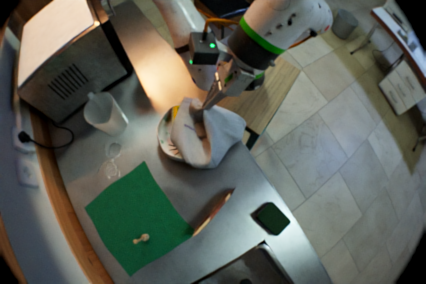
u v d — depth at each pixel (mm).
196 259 586
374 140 1587
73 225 601
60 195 627
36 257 331
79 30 489
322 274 545
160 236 607
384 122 1636
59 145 700
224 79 449
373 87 1752
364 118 1652
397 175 1474
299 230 599
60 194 630
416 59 1023
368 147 1571
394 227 1327
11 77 543
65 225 544
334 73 1791
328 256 1332
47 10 567
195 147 604
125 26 857
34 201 457
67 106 677
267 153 1589
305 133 1624
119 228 614
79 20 506
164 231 612
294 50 1865
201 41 362
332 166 1540
